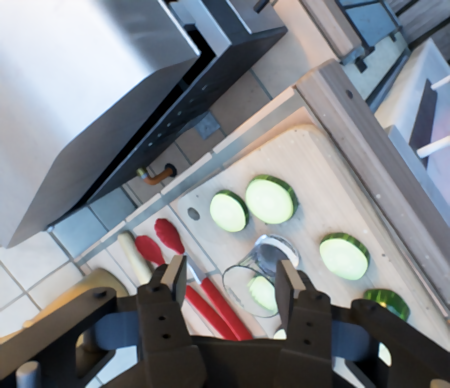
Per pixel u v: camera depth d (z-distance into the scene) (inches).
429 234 9.91
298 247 11.93
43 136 10.34
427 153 12.81
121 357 25.73
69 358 3.71
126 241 18.72
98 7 9.27
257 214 11.74
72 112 9.84
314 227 11.12
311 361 2.88
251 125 11.42
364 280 11.03
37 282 24.24
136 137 25.80
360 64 20.65
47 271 24.89
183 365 2.75
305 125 9.93
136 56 9.41
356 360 4.47
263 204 11.37
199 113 20.39
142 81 9.57
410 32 36.22
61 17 9.36
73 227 27.42
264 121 11.09
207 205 13.52
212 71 13.34
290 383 2.60
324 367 2.81
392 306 10.21
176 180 14.90
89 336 4.40
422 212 10.25
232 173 11.96
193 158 24.76
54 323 3.77
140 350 3.83
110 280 22.95
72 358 3.76
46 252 25.36
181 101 14.44
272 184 10.75
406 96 16.59
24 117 10.37
